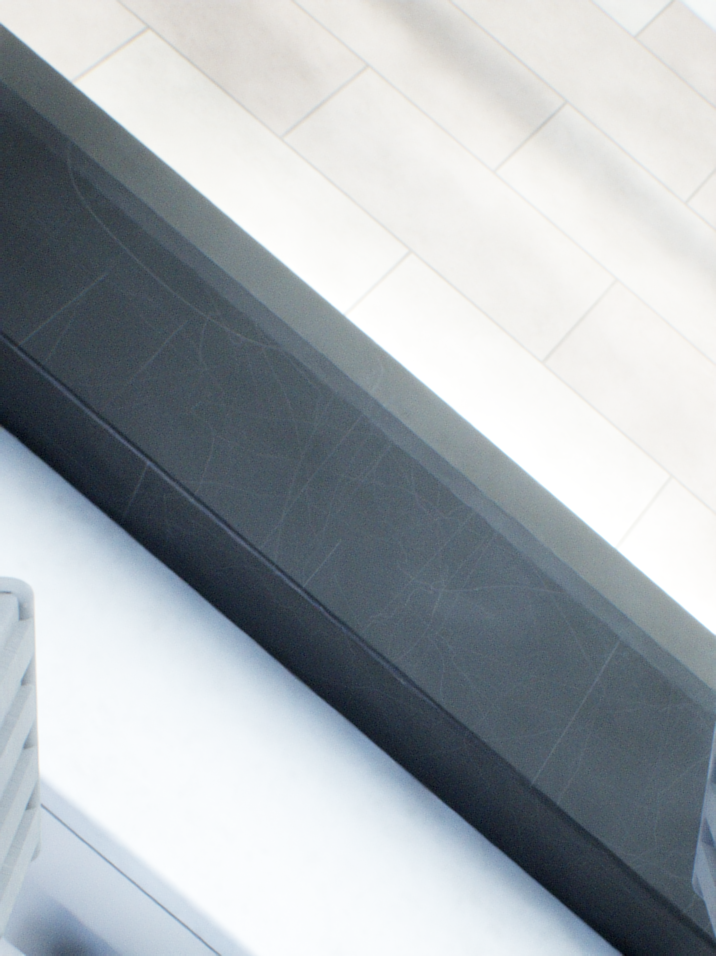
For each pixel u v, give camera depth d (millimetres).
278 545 511
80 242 526
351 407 541
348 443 535
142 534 527
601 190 1840
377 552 523
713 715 548
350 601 513
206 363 527
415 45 1820
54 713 496
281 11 1766
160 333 524
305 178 1688
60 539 518
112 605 516
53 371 505
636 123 1903
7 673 119
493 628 528
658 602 612
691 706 546
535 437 1670
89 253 526
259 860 502
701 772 537
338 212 1687
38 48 1627
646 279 1813
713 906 128
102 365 512
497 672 523
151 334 523
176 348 524
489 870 530
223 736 513
